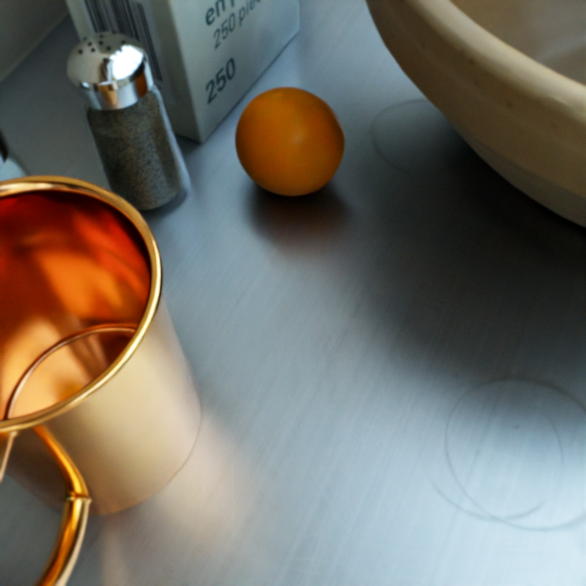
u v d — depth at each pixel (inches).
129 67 10.94
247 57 14.56
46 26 16.41
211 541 10.29
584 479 10.56
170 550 10.25
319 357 11.79
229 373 11.70
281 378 11.62
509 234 12.97
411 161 13.99
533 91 7.92
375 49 15.76
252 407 11.37
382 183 13.72
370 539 10.22
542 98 7.90
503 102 8.33
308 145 12.07
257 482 10.72
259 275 12.70
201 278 12.71
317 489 10.63
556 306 12.14
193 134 14.29
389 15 9.58
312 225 13.25
